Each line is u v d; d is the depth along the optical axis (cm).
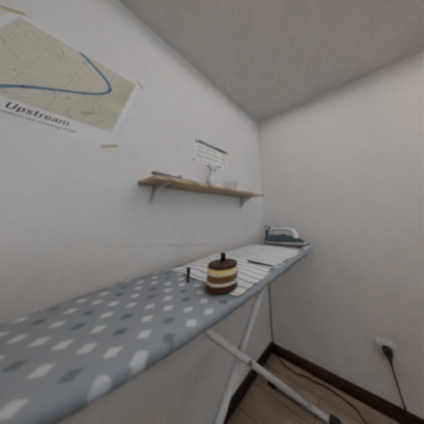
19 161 40.8
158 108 79.3
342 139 116.5
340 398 71.2
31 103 45.2
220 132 117.2
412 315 70.2
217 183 99.2
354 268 87.3
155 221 63.5
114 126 60.9
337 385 75.3
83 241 46.1
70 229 44.7
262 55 106.0
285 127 153.8
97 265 47.0
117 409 42.6
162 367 52.7
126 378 19.3
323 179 114.5
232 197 107.5
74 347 22.5
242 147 137.8
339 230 97.7
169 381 53.1
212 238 84.2
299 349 89.1
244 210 114.6
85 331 25.7
